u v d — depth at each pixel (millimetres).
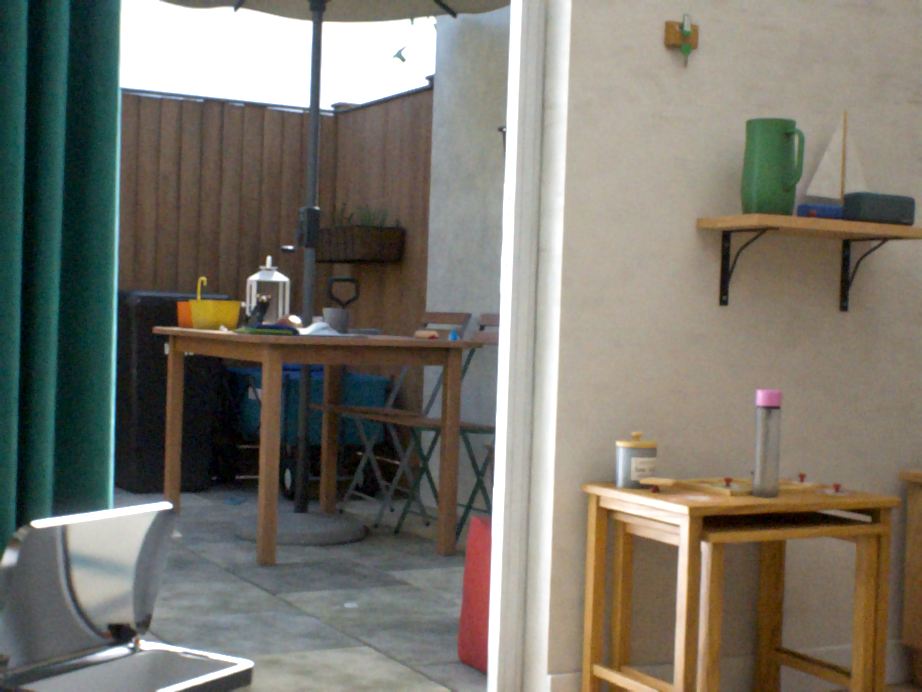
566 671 2907
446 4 5861
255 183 6920
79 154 2362
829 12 3174
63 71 2233
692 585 2589
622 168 2930
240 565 4564
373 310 6697
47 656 1510
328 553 4840
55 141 2233
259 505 4580
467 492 5825
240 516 5634
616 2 2909
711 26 3024
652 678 2764
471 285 5833
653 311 2978
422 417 5515
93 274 2308
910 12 3288
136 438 6154
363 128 6850
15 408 2215
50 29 2248
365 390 6235
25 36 2205
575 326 2889
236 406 6581
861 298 3247
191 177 6768
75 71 2375
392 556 4824
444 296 6044
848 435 3242
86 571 1538
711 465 3062
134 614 1624
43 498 2243
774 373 3135
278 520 5093
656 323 2983
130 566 1600
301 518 5127
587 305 2901
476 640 3249
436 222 6125
